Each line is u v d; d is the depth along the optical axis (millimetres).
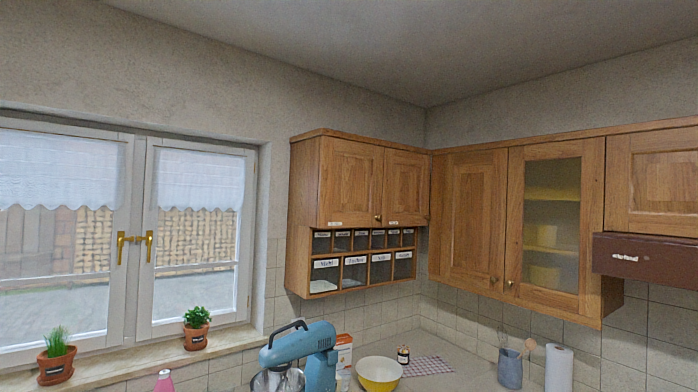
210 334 1549
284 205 1629
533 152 1369
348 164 1462
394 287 2119
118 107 1203
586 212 1202
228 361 1457
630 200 1101
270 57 1571
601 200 1166
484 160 1554
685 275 890
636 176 1095
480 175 1569
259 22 1258
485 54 1444
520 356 1567
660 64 1299
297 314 1673
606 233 1042
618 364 1357
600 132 1168
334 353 1268
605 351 1395
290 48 1467
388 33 1299
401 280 1800
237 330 1608
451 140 2118
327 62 1600
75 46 1126
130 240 1346
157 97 1281
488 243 1525
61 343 1134
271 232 1587
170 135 1474
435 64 1571
